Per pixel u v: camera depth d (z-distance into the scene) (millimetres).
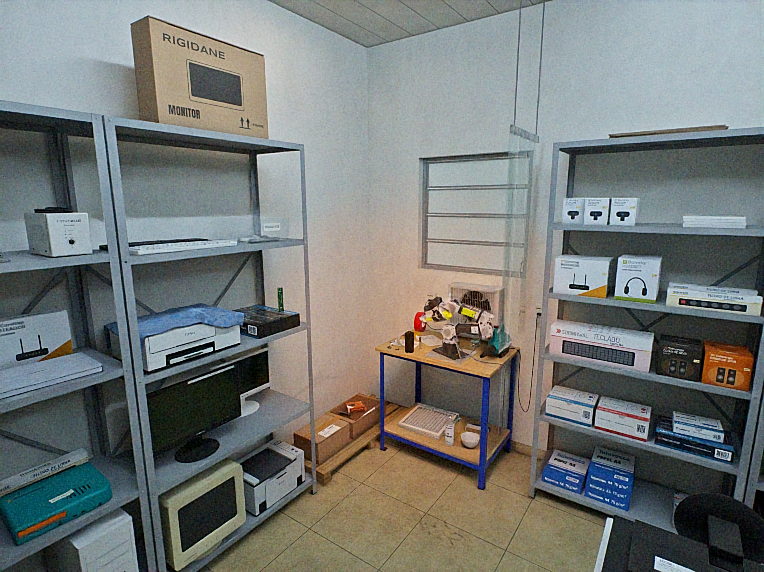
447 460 2837
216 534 1957
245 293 2467
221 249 1835
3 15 1497
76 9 1668
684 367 1966
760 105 1971
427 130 2949
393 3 2420
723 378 1888
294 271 2764
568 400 2316
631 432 2140
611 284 2246
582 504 2317
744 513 1011
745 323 2126
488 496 2490
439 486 2578
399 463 2806
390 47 3012
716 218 1828
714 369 1902
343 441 2843
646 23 2165
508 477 2661
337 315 3166
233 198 2335
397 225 3212
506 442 2968
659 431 2077
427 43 2850
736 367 1855
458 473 2701
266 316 2205
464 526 2260
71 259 1386
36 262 1311
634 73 2226
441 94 2850
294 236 2732
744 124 2013
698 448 1990
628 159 2301
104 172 1435
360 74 3091
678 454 2017
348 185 3112
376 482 2616
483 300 2794
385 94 3094
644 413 2172
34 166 1613
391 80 3049
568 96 2418
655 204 2263
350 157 3097
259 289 2519
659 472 2454
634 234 2339
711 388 1902
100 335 1861
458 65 2753
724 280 2126
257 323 2078
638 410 2203
